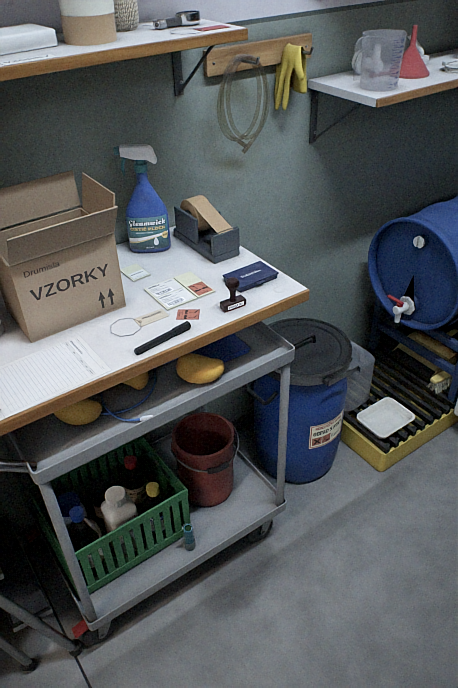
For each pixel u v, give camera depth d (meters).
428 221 1.847
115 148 1.324
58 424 1.234
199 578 1.757
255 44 1.442
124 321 1.236
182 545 1.663
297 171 1.762
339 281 2.159
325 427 1.852
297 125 1.673
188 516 1.647
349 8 1.574
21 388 1.072
